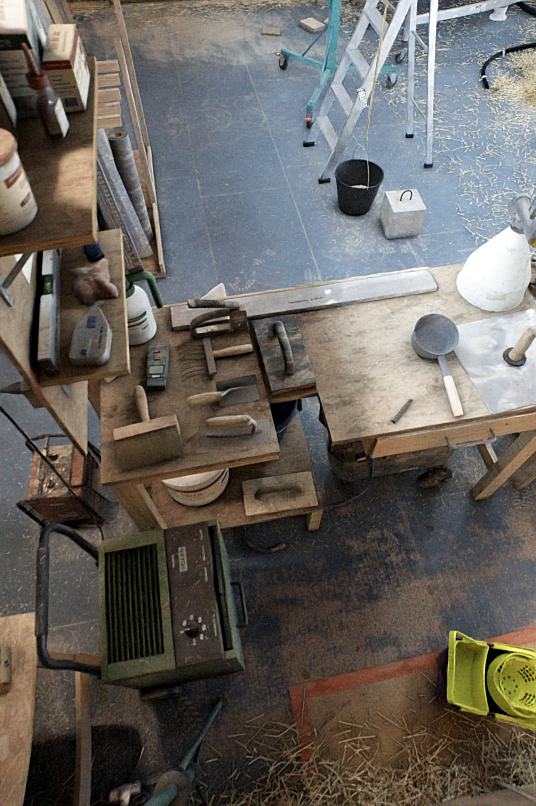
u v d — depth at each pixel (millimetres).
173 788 1187
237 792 1627
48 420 2397
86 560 2043
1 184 637
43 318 970
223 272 2936
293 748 1692
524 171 3470
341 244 3062
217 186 3371
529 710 1494
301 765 1670
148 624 1365
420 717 1743
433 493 2195
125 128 3765
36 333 988
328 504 2167
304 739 1709
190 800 1621
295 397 1471
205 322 1596
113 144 2488
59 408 1052
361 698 1778
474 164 3509
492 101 3979
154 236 3047
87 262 1125
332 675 1819
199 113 3872
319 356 1544
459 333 1587
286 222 3173
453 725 1729
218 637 1354
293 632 1898
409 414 1430
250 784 1642
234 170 3467
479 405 1446
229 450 1369
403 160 3529
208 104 3945
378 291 1666
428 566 2028
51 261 1056
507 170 3474
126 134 2497
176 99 3992
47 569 1165
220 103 3952
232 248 3046
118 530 2109
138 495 1447
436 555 2052
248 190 3348
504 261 1529
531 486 2212
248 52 4440
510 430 1538
